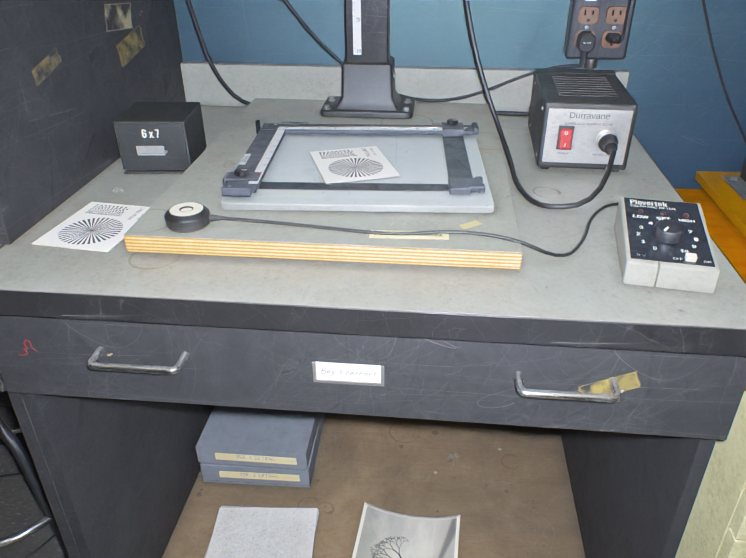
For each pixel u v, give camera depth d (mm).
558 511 1351
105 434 1015
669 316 646
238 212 794
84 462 958
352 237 735
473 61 1217
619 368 691
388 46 1090
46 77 837
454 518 1313
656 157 1275
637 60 1188
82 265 738
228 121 1203
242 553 1262
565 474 1436
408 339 699
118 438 1059
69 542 978
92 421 974
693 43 1165
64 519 951
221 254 742
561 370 700
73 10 891
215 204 814
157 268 732
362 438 1532
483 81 1024
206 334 723
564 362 694
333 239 731
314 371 734
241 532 1303
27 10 794
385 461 1469
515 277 712
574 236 797
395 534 1300
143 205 880
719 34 1154
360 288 693
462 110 1162
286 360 731
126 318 695
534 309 657
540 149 967
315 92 1257
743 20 1139
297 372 738
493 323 652
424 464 1461
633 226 733
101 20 963
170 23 1203
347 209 788
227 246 736
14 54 774
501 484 1412
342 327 673
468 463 1464
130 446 1103
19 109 787
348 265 737
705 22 1146
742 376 681
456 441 1522
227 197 805
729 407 703
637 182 944
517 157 1035
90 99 943
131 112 976
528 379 711
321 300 673
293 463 1366
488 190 822
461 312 653
